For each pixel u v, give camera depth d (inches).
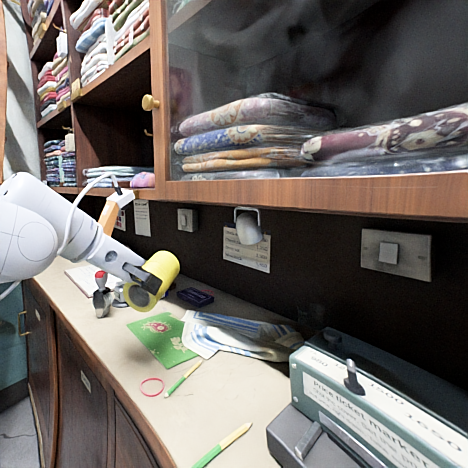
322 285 25.37
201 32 21.99
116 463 23.54
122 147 45.40
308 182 13.46
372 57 21.44
